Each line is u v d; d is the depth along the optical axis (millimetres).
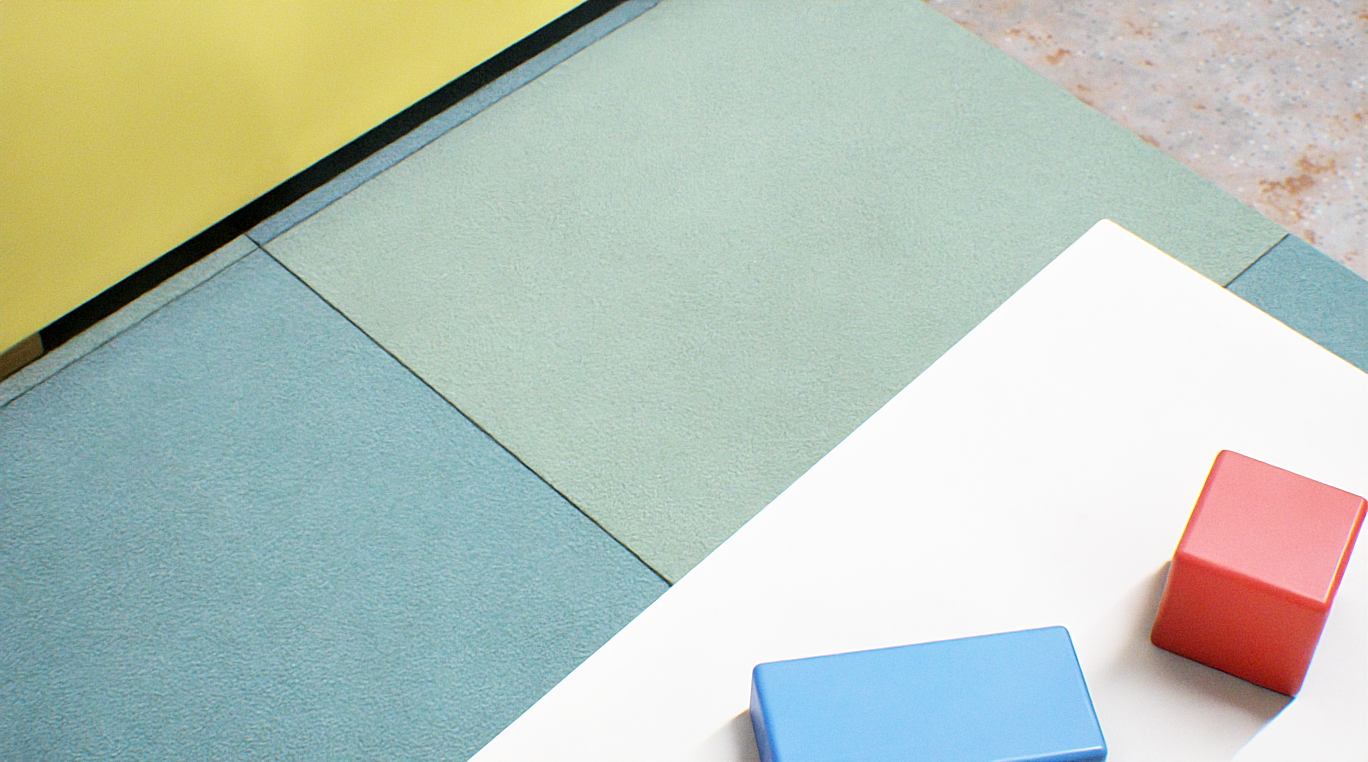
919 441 757
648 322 1469
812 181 1552
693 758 679
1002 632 682
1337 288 1496
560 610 1328
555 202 1536
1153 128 1596
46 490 1378
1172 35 1658
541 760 678
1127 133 1586
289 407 1421
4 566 1342
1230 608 677
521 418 1418
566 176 1552
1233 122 1601
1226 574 669
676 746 682
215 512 1369
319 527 1363
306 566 1345
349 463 1394
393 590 1335
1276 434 760
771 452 1404
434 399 1427
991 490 744
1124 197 1547
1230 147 1585
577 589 1337
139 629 1315
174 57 1367
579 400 1428
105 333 1458
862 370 1446
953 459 752
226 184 1462
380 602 1330
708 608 713
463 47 1551
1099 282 803
